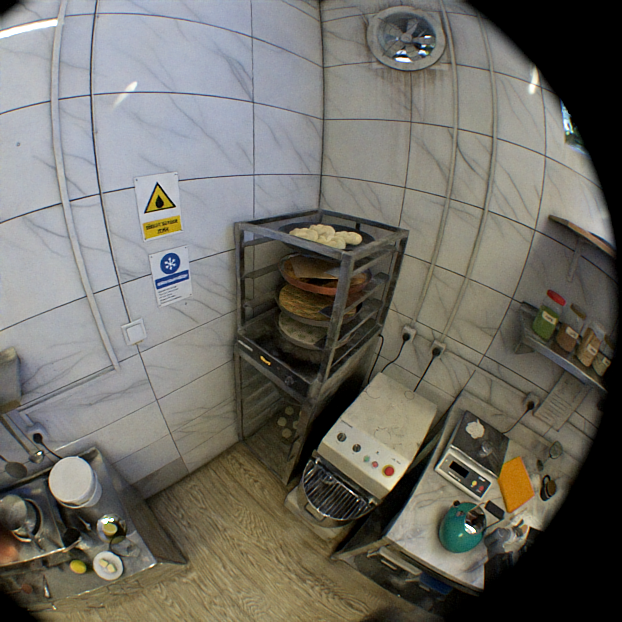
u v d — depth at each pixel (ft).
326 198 4.092
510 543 0.814
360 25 2.069
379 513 3.602
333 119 3.338
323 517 2.846
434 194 2.682
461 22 0.948
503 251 2.143
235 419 5.368
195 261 3.109
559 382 1.562
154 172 2.315
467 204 2.358
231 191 3.017
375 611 1.932
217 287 3.516
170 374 3.580
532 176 1.450
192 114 2.255
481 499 1.652
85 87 1.477
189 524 4.090
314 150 3.634
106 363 2.810
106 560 1.725
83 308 2.388
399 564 2.071
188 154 2.454
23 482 2.241
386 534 1.801
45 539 1.543
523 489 1.425
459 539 1.246
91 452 2.948
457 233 2.613
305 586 2.814
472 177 2.157
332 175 3.817
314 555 3.402
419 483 2.240
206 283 3.362
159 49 1.657
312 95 3.102
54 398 2.419
